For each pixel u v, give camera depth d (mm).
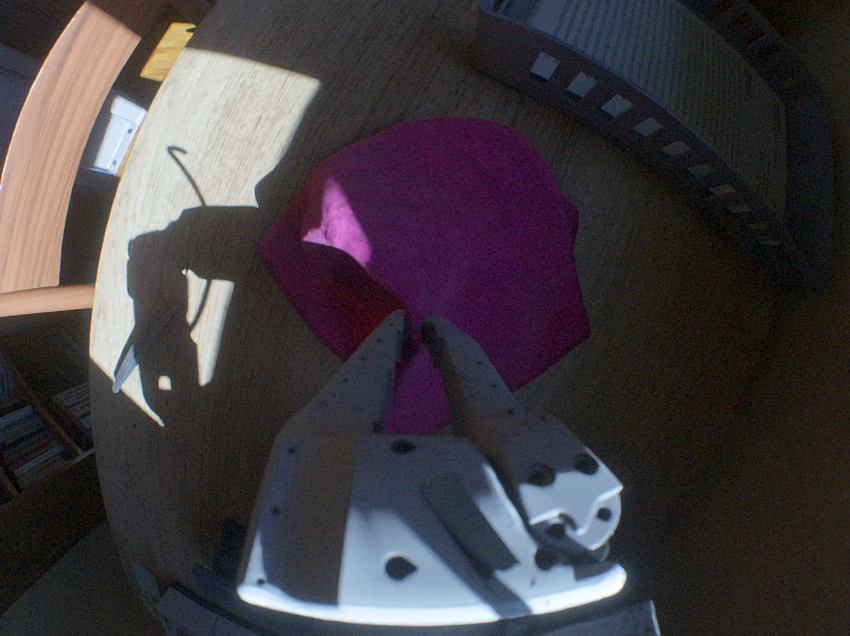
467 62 171
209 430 211
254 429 209
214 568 203
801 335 166
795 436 143
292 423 63
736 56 146
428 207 130
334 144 180
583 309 187
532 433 58
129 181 180
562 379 203
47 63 69
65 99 111
